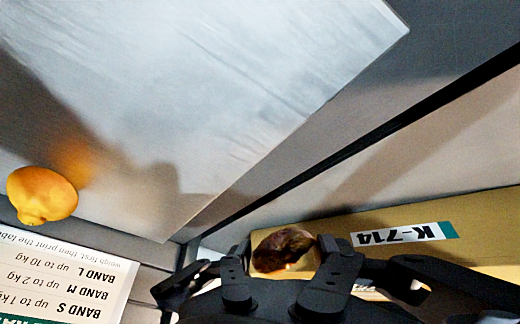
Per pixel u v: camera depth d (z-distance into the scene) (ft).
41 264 0.879
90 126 0.446
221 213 0.881
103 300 0.929
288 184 0.757
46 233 0.958
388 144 0.519
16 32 0.309
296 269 0.804
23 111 0.440
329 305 0.186
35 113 0.440
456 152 0.508
